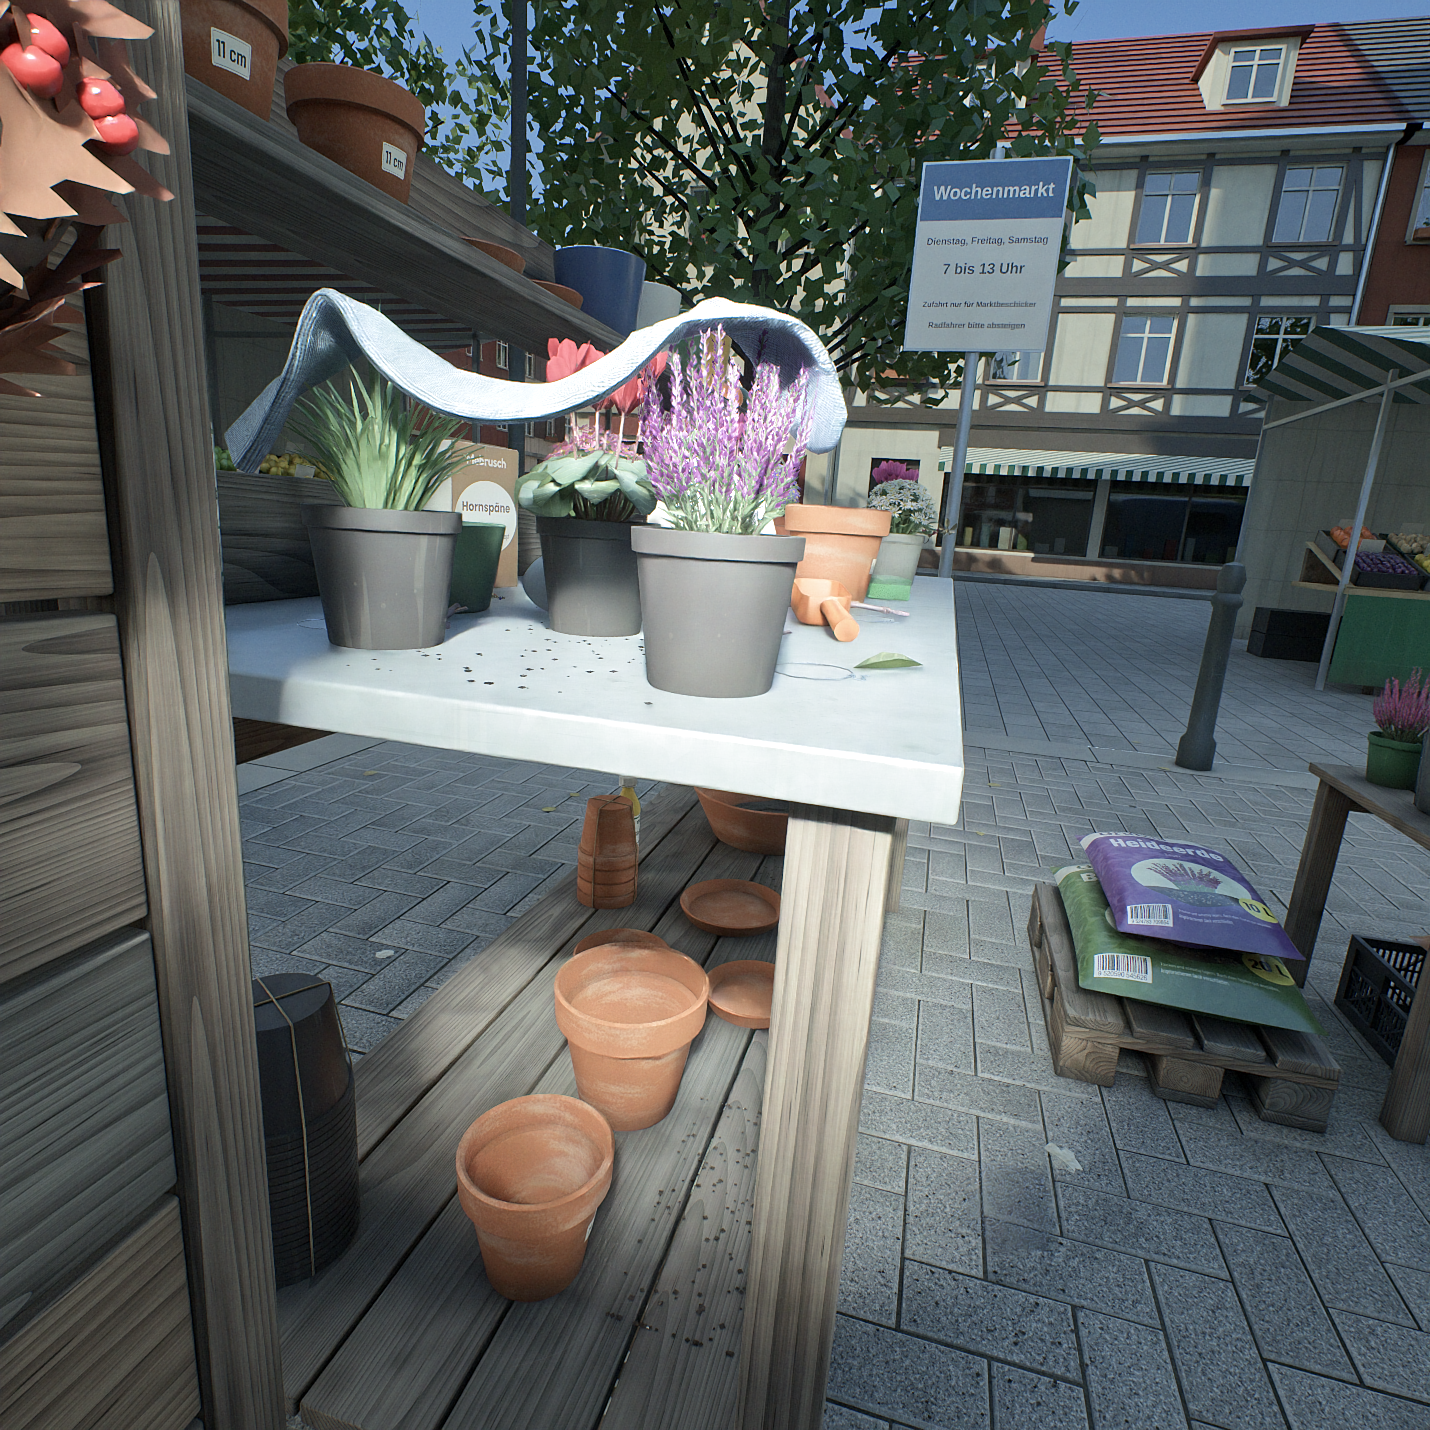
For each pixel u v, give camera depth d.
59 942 0.332
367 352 0.480
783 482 0.479
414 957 1.774
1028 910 2.190
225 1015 0.410
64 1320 0.354
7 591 0.298
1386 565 5.849
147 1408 0.402
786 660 0.651
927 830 2.726
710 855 1.760
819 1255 0.486
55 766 0.322
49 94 0.229
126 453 0.326
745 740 0.412
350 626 0.576
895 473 1.765
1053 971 1.711
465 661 0.562
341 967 1.727
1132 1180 1.282
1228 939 1.463
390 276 0.815
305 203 0.623
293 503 0.811
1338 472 7.819
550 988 1.236
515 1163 0.814
